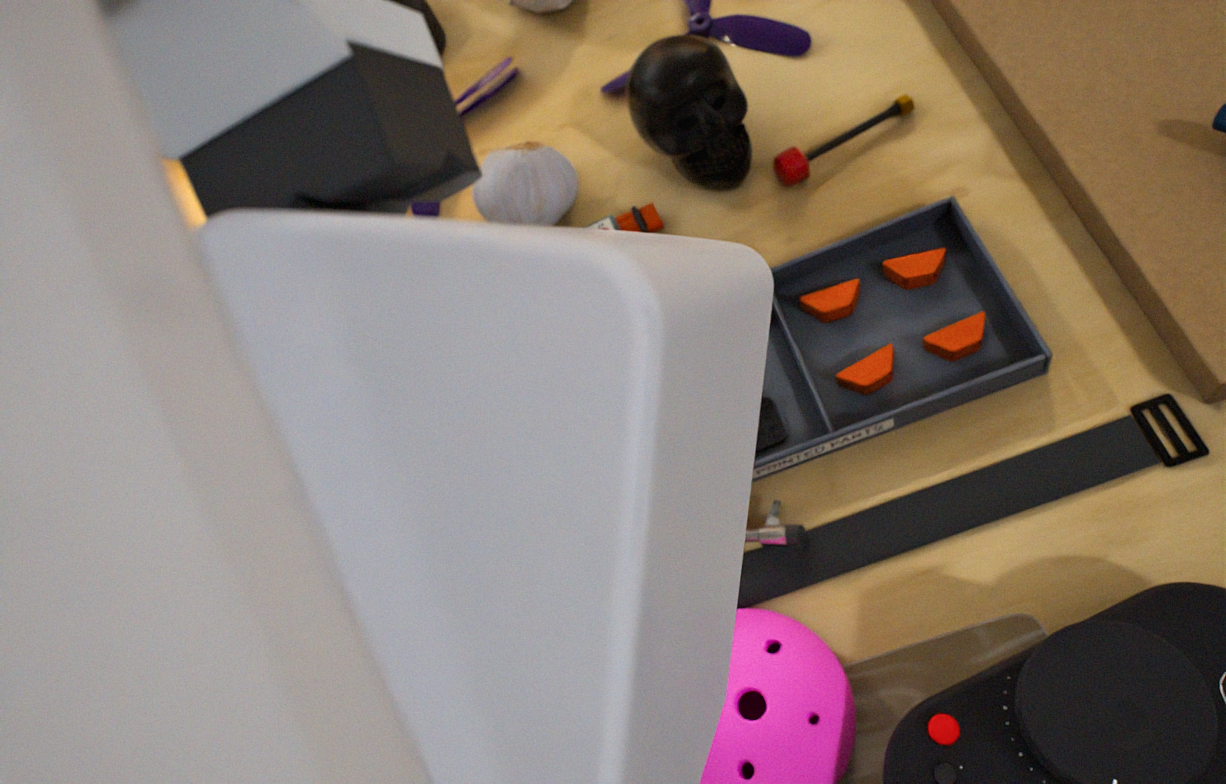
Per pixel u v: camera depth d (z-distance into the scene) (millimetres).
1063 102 361
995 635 300
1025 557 308
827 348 364
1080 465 314
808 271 380
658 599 57
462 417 51
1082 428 320
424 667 55
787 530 323
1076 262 349
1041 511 313
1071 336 336
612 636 51
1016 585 305
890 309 363
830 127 416
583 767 53
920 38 422
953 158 387
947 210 367
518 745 54
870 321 364
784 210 403
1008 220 366
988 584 308
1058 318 341
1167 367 320
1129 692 237
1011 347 340
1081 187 343
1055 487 313
